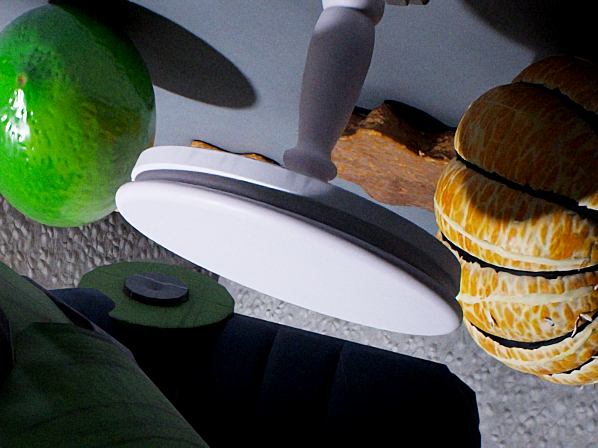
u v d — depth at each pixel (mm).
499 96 247
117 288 107
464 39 270
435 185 340
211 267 233
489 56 274
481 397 539
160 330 101
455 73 290
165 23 333
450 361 556
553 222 233
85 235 629
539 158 233
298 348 101
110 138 326
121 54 329
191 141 440
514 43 263
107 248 639
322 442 98
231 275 233
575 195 231
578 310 237
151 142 343
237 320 104
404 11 268
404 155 326
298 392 99
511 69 276
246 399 100
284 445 99
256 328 103
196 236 209
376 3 206
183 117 415
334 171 206
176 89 387
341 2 206
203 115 403
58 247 620
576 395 505
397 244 183
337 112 205
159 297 105
